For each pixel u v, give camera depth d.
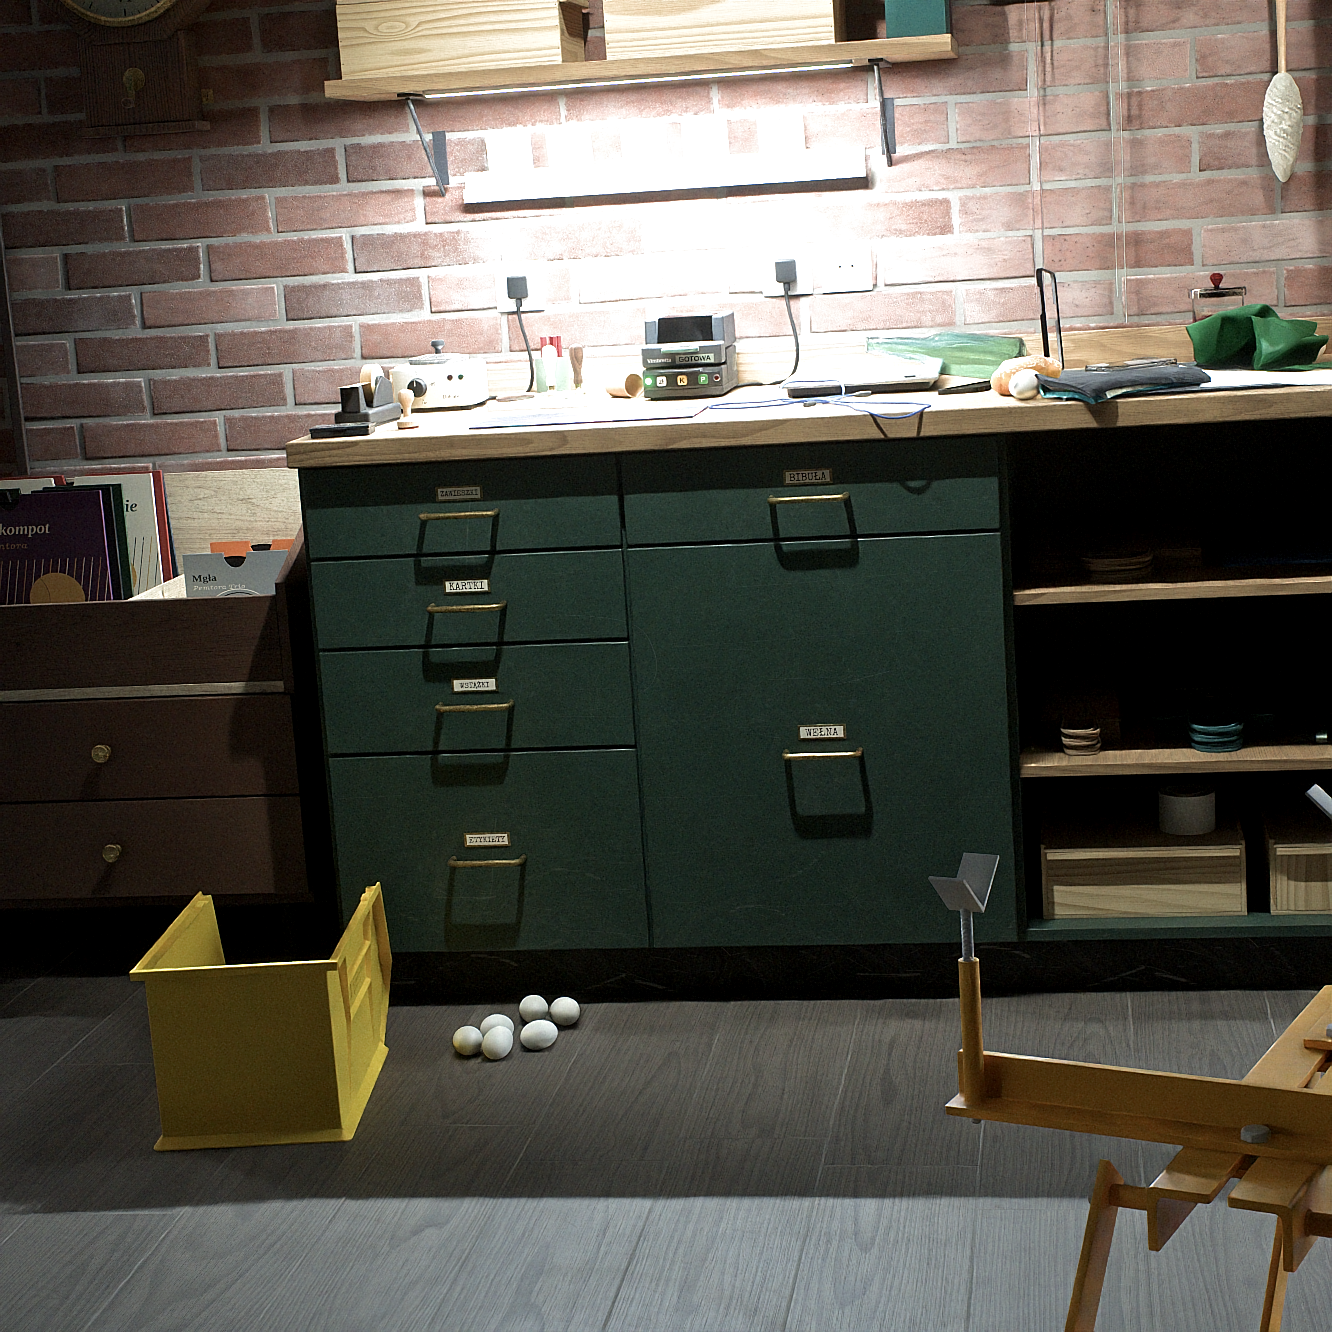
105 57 4.286
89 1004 4.093
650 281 4.282
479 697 3.832
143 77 4.280
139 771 4.104
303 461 3.778
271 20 4.294
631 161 4.225
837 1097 3.453
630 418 3.764
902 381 3.923
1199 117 4.096
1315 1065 2.125
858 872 3.794
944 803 3.754
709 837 3.819
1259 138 4.089
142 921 4.561
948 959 3.871
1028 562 3.871
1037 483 4.241
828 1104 3.429
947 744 3.736
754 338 4.275
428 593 3.813
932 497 3.670
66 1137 3.500
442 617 3.817
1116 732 3.864
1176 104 4.097
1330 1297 2.760
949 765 3.742
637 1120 3.416
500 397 4.106
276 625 4.042
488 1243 3.046
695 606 3.754
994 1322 2.750
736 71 3.962
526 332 4.330
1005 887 3.764
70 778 4.124
